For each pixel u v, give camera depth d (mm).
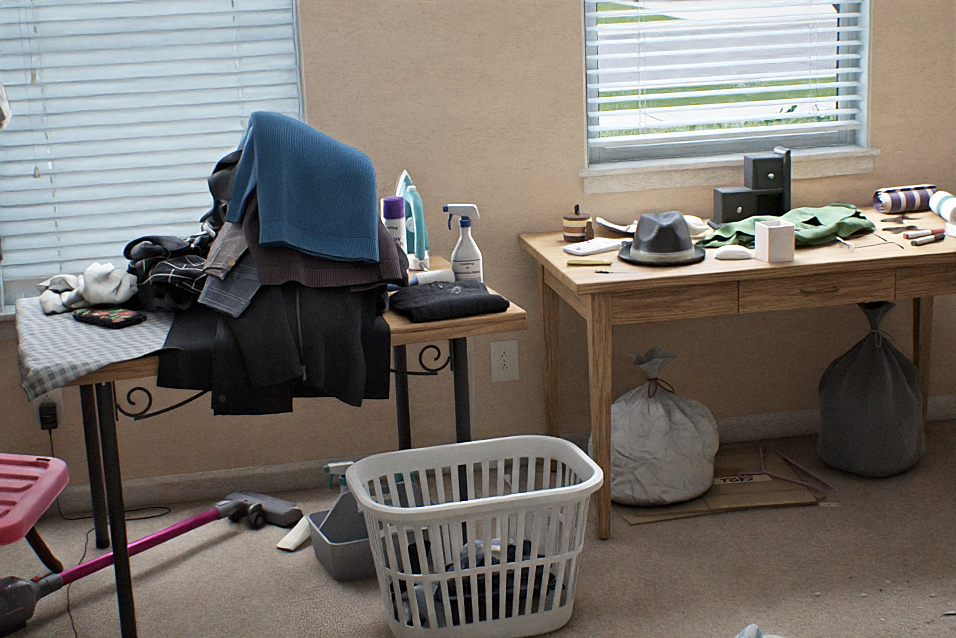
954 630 3797
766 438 5198
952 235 4545
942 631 3794
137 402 4767
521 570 3960
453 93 4732
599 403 4309
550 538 3761
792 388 5186
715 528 4474
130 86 4582
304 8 4586
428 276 4220
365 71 4665
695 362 5096
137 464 4812
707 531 4455
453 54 4704
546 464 4073
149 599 4160
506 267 4894
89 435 4427
